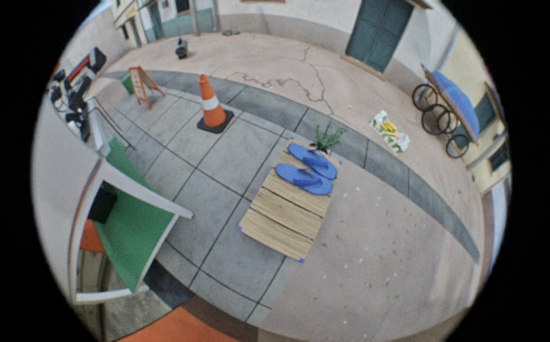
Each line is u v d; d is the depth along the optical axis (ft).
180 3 6.199
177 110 4.465
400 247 2.901
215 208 3.211
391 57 5.776
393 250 2.881
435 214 3.303
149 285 2.178
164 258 2.582
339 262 2.823
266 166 3.713
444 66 2.747
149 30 9.391
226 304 2.318
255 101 4.707
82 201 0.566
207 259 2.725
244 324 2.035
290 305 2.391
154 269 2.408
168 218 2.305
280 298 2.464
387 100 5.790
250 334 1.732
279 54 6.649
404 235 3.046
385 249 2.910
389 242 2.985
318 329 2.069
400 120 5.202
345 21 5.267
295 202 2.042
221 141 3.954
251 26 8.247
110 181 0.935
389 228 3.152
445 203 3.513
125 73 7.098
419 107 6.521
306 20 6.432
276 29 7.929
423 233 3.026
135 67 2.912
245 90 4.964
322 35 7.021
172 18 7.905
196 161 3.665
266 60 6.185
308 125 4.379
